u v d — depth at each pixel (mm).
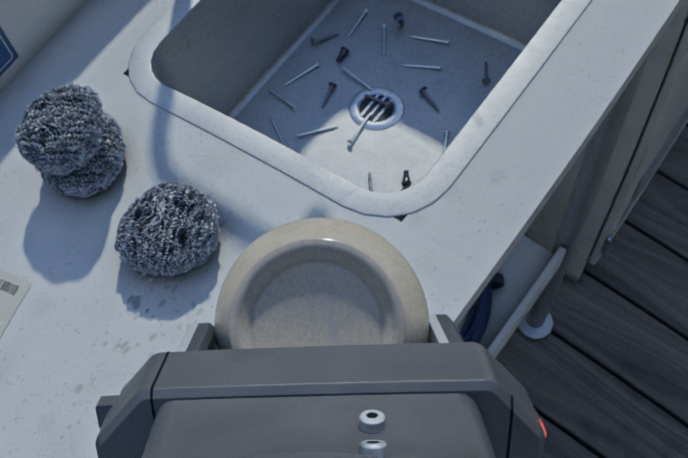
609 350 1315
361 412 184
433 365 193
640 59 550
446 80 761
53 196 679
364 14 809
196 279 615
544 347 1355
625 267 1340
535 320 1331
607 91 548
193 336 266
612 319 1326
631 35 553
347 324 250
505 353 1376
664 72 818
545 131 557
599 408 1297
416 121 759
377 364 198
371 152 766
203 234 591
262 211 613
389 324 244
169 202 600
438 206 569
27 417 629
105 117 624
